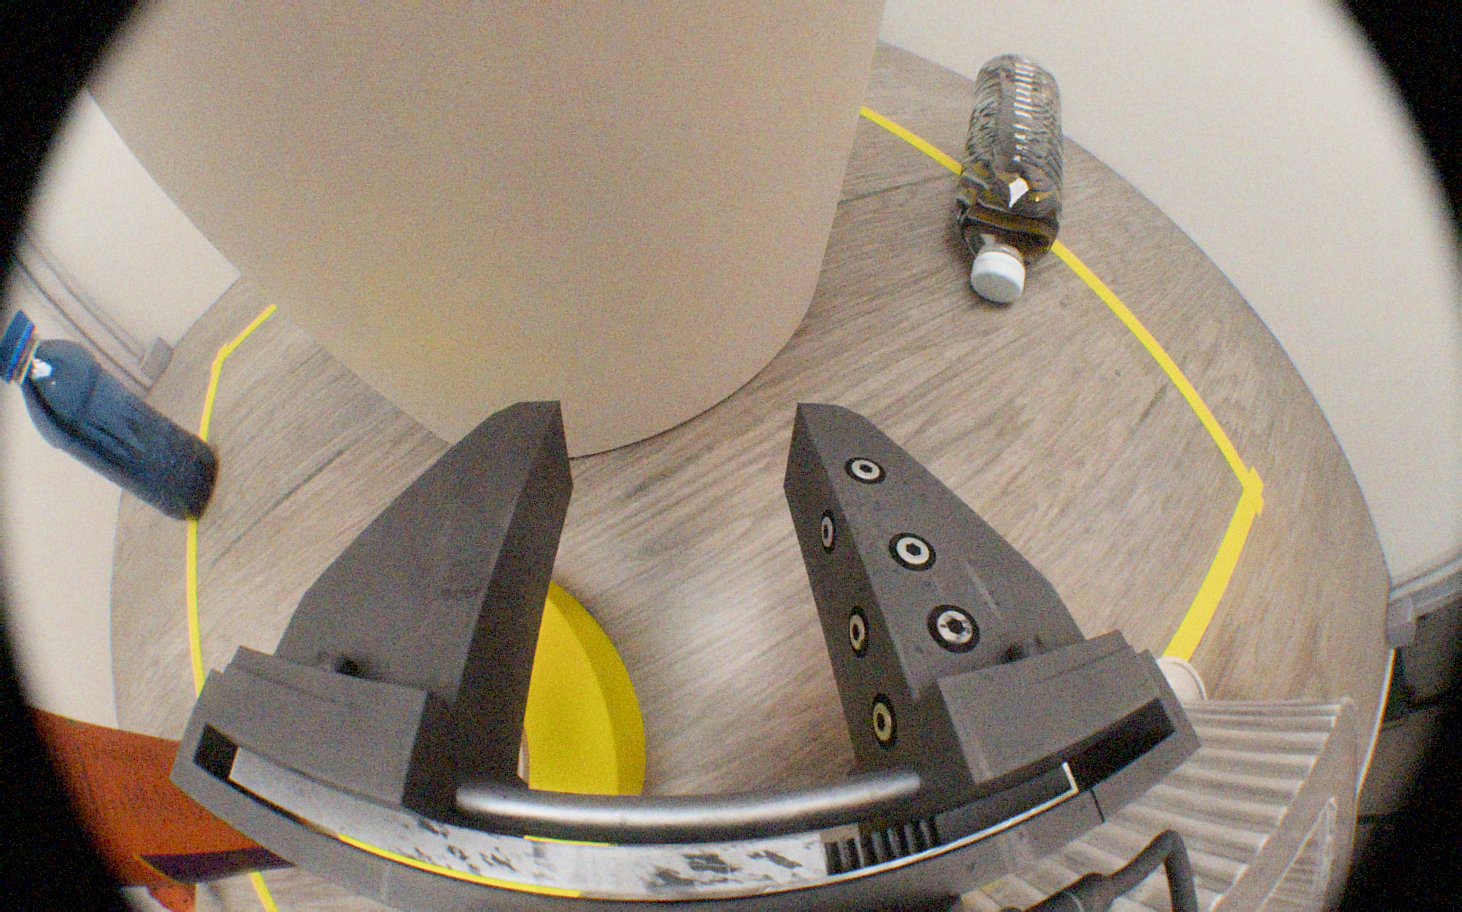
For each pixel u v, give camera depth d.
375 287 0.075
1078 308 0.218
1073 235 0.253
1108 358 0.202
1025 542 0.160
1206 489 0.165
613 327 0.114
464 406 0.130
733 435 0.183
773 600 0.155
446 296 0.084
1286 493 0.159
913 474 0.085
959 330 0.207
